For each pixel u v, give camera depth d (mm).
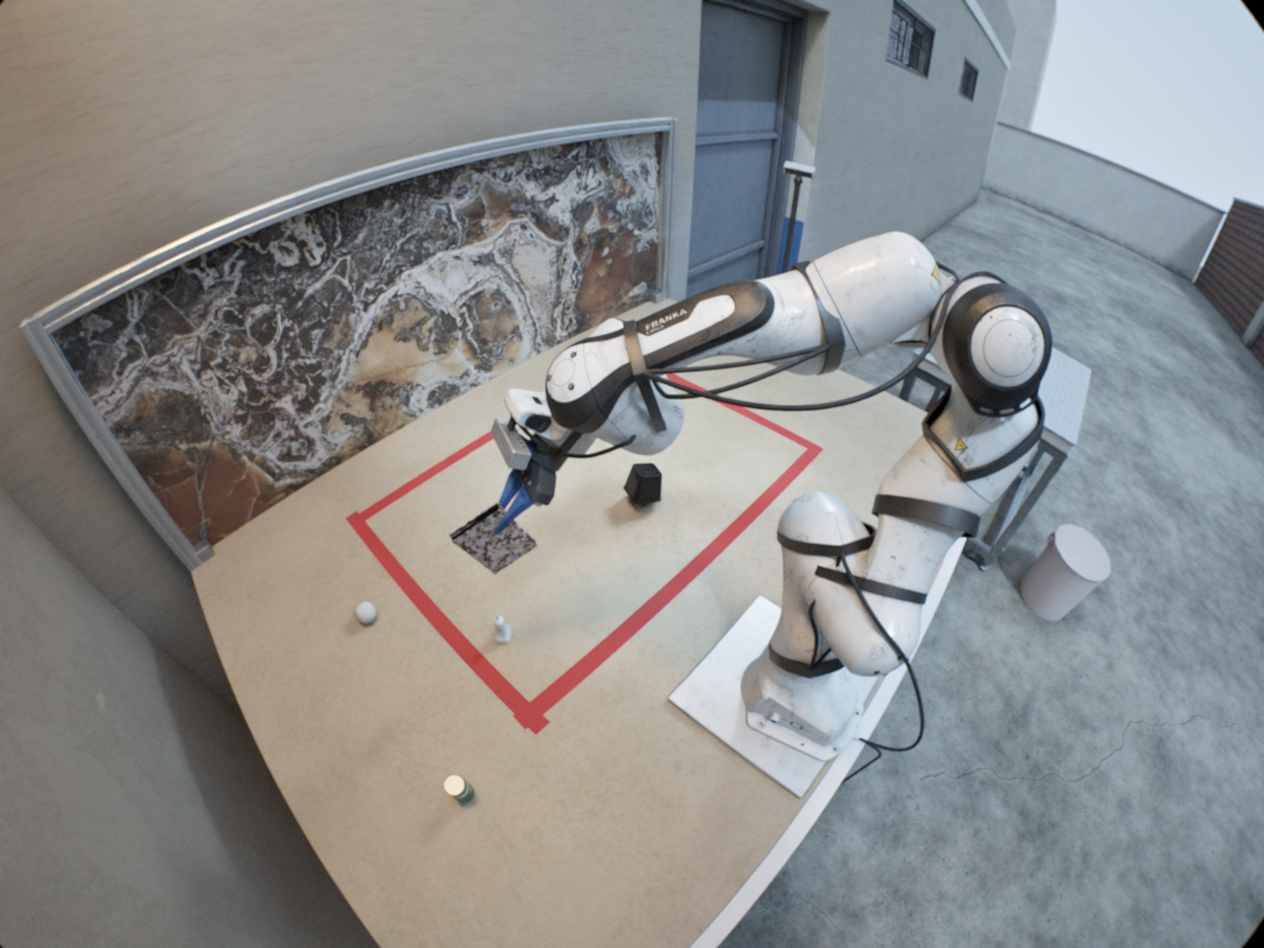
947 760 1427
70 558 754
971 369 368
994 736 1462
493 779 721
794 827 661
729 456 1273
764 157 2507
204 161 684
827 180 2725
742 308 449
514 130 1184
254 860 725
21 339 542
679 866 625
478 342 1422
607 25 1171
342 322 1075
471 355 1426
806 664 639
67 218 529
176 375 815
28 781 329
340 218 941
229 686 1255
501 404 1431
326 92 790
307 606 939
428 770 724
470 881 599
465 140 1100
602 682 853
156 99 550
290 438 1105
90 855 349
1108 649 1639
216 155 696
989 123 6839
